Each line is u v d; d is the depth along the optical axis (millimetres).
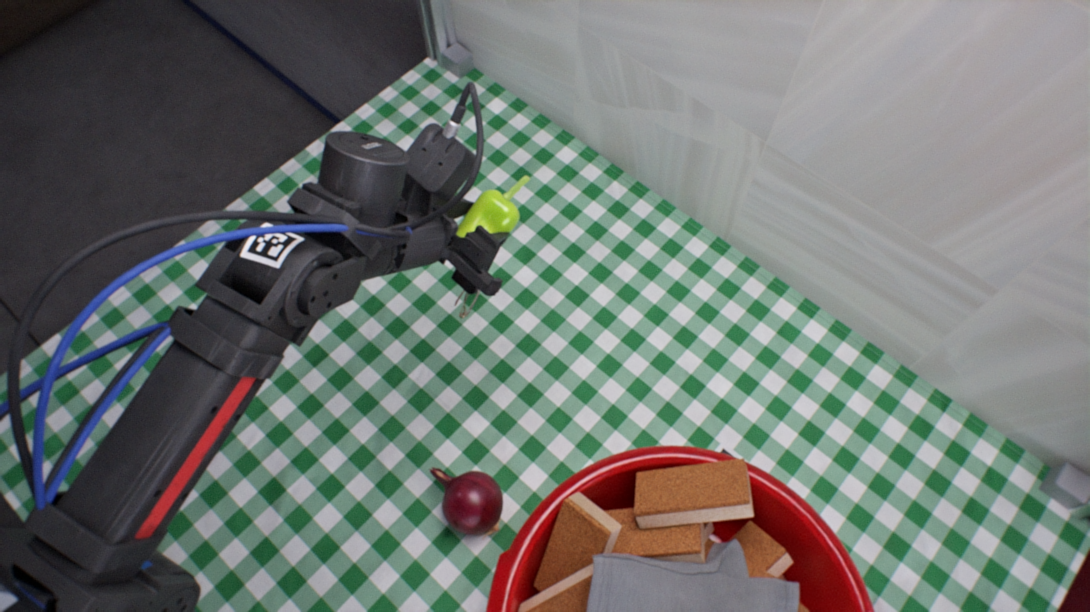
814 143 821
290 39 1974
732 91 854
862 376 979
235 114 2215
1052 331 769
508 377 976
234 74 2293
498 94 1213
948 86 659
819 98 772
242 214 431
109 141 2165
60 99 2242
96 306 387
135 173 2109
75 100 2240
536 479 912
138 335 463
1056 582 857
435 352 993
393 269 589
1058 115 608
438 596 848
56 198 2067
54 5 2354
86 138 2170
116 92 2256
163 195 2073
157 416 453
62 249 1987
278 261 474
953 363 913
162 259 402
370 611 840
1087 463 869
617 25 914
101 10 2426
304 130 2187
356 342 999
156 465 443
